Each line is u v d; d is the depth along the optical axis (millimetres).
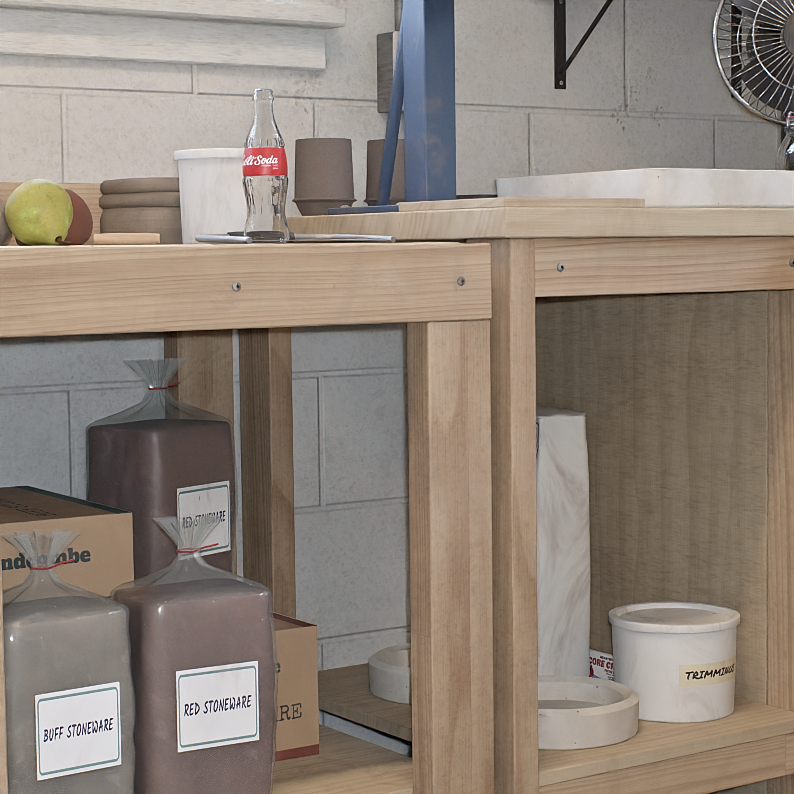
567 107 3108
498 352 2264
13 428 2596
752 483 2642
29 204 1943
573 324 2942
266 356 2712
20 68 2573
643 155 3206
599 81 3143
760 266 2471
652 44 3203
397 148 2710
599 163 3153
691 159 3267
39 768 1991
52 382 2625
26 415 2606
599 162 3152
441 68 2481
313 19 2775
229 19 2708
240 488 2802
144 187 2374
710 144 3290
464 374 2203
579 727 2408
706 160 3287
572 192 2517
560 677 2606
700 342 2712
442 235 2326
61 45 2589
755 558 2645
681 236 2380
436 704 2207
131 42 2648
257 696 2142
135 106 2672
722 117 3302
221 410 2720
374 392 2926
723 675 2555
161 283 1974
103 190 2445
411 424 2209
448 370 2190
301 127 2826
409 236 2384
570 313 2947
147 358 2704
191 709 2102
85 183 2613
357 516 2921
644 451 2823
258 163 2154
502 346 2257
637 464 2837
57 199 1952
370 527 2935
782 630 2609
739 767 2503
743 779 2508
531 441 2268
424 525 2199
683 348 2742
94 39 2616
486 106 3016
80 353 2646
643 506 2831
